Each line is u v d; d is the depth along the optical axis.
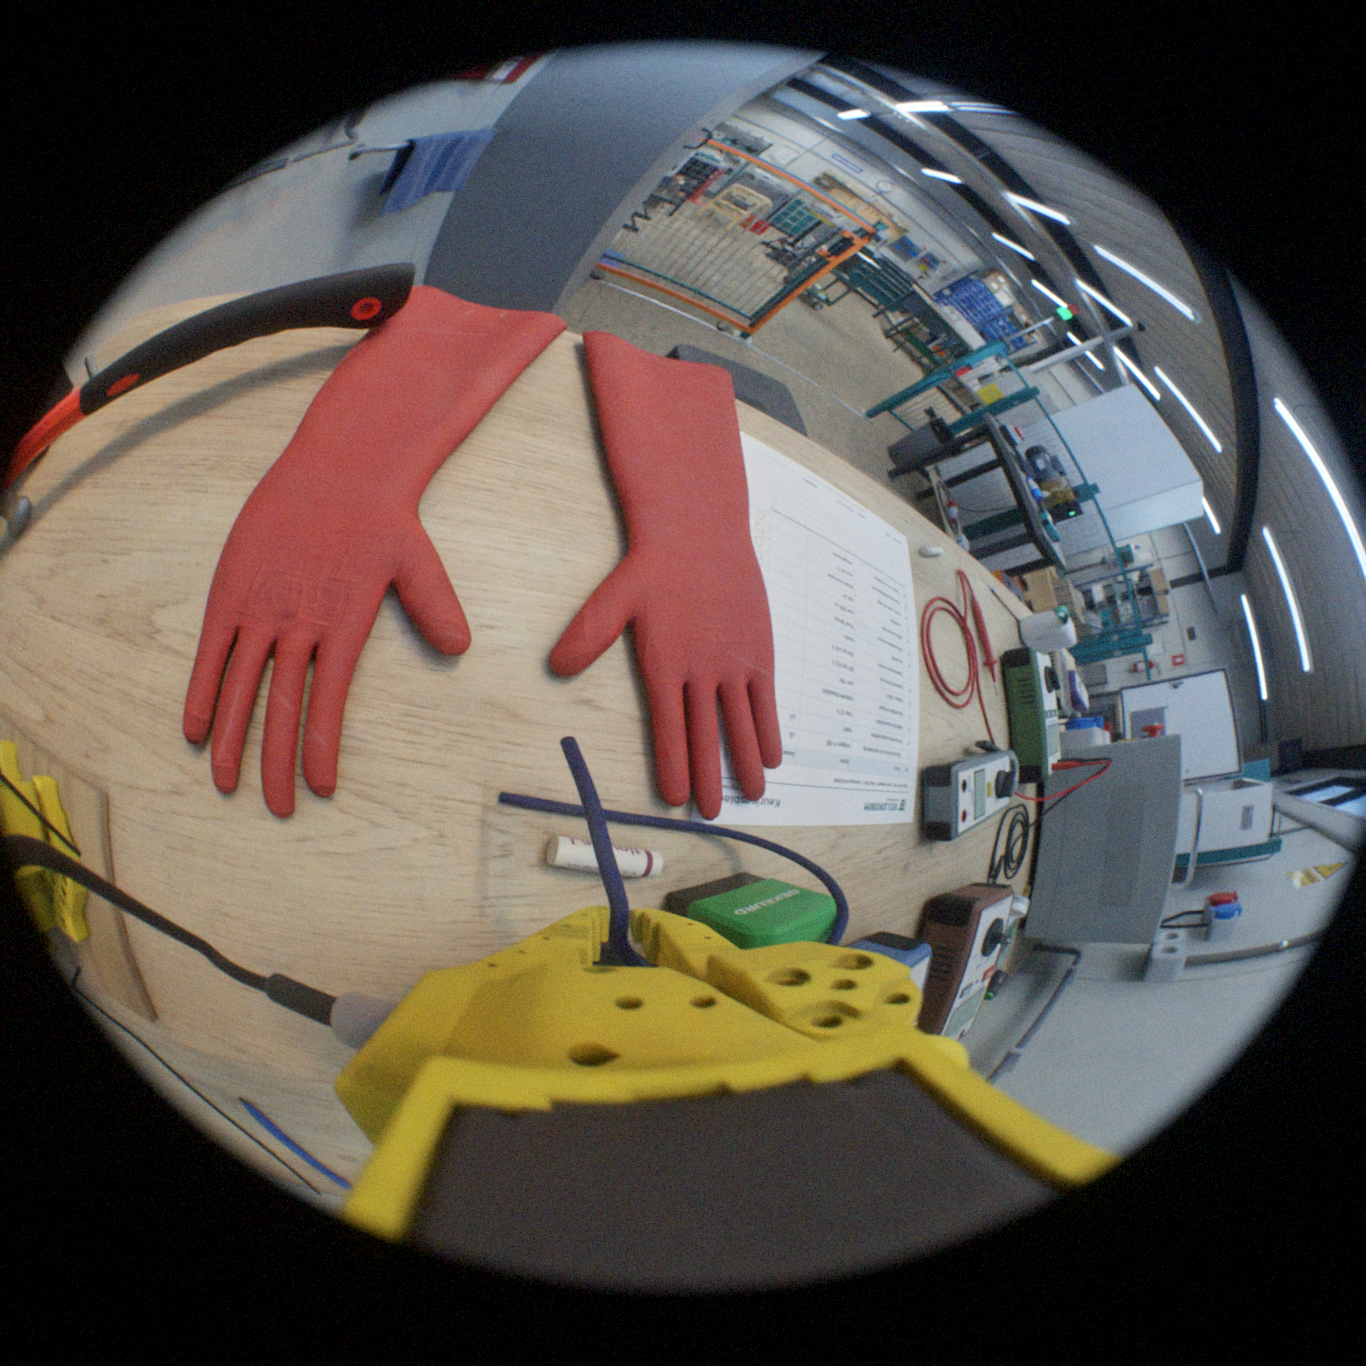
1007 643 0.505
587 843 0.168
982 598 0.478
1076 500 1.385
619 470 0.211
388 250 0.412
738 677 0.220
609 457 0.213
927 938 0.280
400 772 0.146
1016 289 3.861
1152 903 0.269
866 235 0.998
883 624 0.325
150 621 0.088
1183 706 0.900
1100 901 0.346
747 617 0.228
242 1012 0.065
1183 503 1.118
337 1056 0.083
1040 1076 0.168
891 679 0.316
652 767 0.202
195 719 0.092
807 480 0.315
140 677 0.083
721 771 0.207
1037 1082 0.160
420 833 0.144
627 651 0.208
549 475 0.203
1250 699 2.322
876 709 0.299
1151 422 1.087
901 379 3.250
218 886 0.087
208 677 0.098
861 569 0.325
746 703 0.220
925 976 0.207
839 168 2.327
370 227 0.280
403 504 0.150
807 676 0.266
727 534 0.235
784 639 0.262
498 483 0.188
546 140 0.254
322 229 0.177
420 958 0.127
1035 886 0.451
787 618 0.267
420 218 0.387
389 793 0.141
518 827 0.165
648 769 0.201
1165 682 1.014
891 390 2.906
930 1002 0.241
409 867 0.138
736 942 0.142
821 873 0.179
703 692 0.209
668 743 0.195
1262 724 2.041
